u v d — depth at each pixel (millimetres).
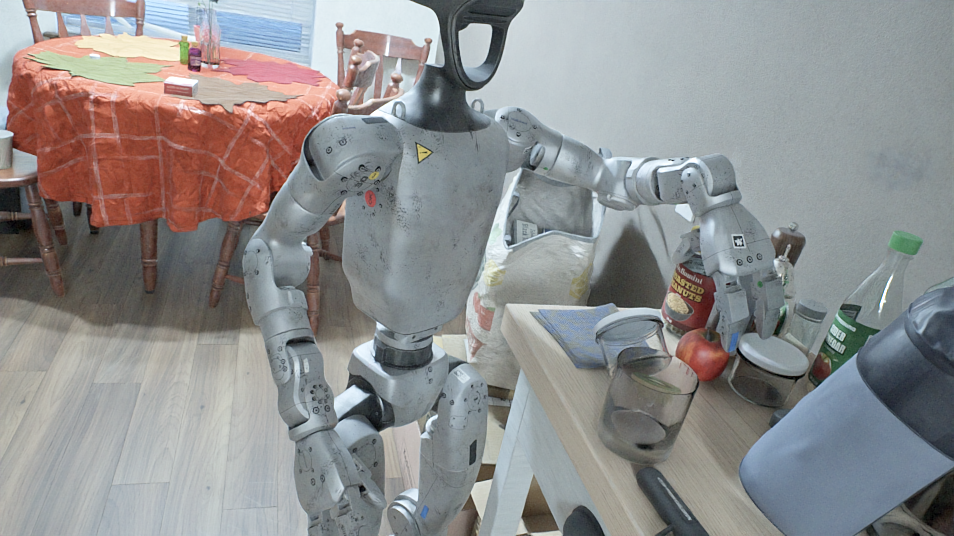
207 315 2373
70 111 2054
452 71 778
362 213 841
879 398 524
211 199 2234
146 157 2097
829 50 1087
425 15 3588
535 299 1513
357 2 3473
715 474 697
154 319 2291
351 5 3472
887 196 972
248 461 1781
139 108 2013
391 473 1839
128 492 1619
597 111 1840
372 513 950
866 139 1011
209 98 2127
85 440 1743
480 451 1128
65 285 2378
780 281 799
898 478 524
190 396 1971
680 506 613
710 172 785
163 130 2070
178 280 2552
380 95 3569
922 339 498
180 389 1991
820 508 565
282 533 1594
